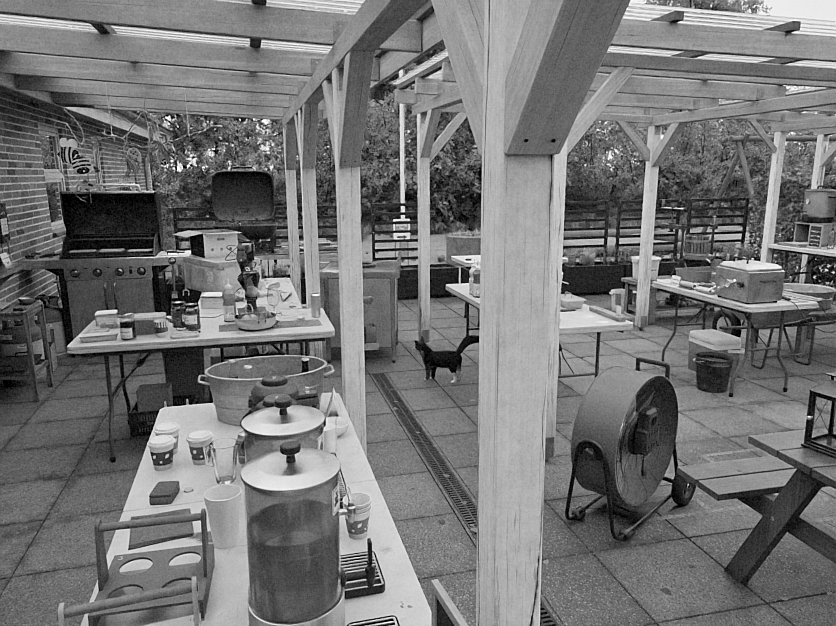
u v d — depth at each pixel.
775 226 9.897
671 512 3.442
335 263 6.460
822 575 2.927
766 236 8.966
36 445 4.333
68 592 2.826
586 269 9.316
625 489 3.445
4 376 5.049
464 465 3.984
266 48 3.670
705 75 4.460
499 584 1.218
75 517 3.429
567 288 9.302
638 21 3.427
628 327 4.359
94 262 6.204
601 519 3.371
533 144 1.032
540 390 1.159
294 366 2.873
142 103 6.193
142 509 1.988
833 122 7.898
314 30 2.803
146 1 2.631
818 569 2.970
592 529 3.277
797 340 6.248
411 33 2.904
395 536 1.823
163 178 18.209
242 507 1.986
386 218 20.601
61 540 3.219
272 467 1.236
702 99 6.259
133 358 6.323
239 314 4.297
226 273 5.384
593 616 2.646
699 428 4.556
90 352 3.861
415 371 5.864
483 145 1.132
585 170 22.253
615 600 2.743
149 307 6.429
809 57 3.717
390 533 1.838
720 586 2.841
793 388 5.390
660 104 6.162
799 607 2.715
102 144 10.082
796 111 8.696
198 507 1.990
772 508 2.651
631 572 2.932
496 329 1.121
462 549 3.105
